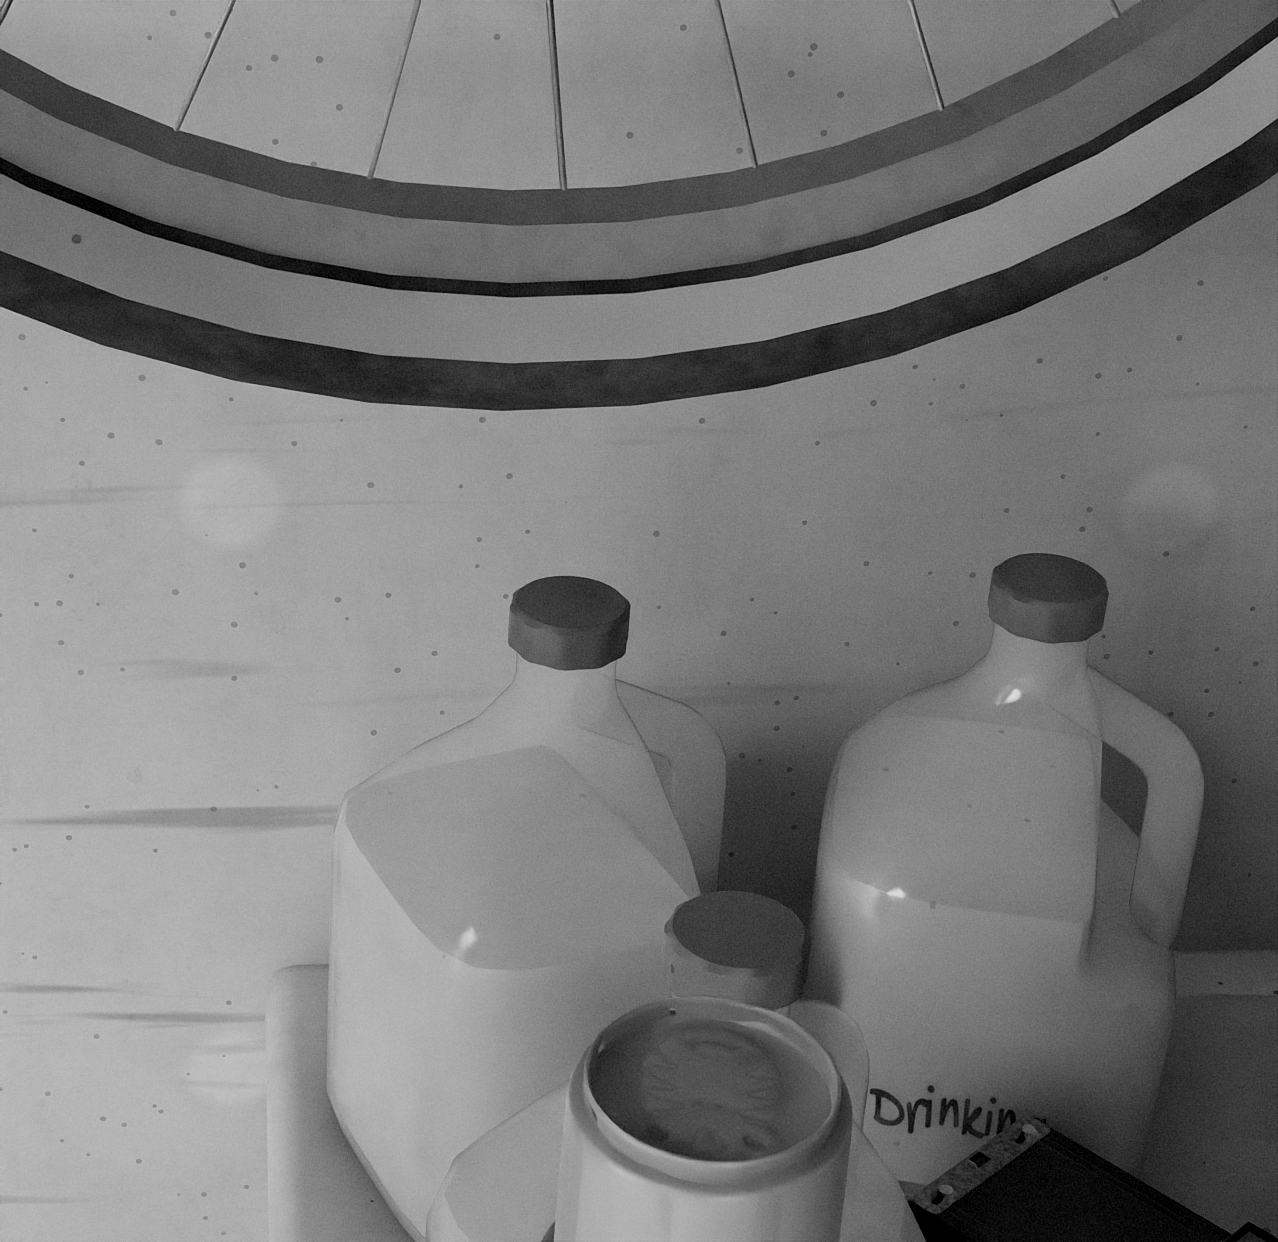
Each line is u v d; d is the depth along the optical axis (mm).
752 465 1180
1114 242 764
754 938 853
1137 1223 1023
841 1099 668
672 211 754
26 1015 1282
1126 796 1291
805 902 1300
